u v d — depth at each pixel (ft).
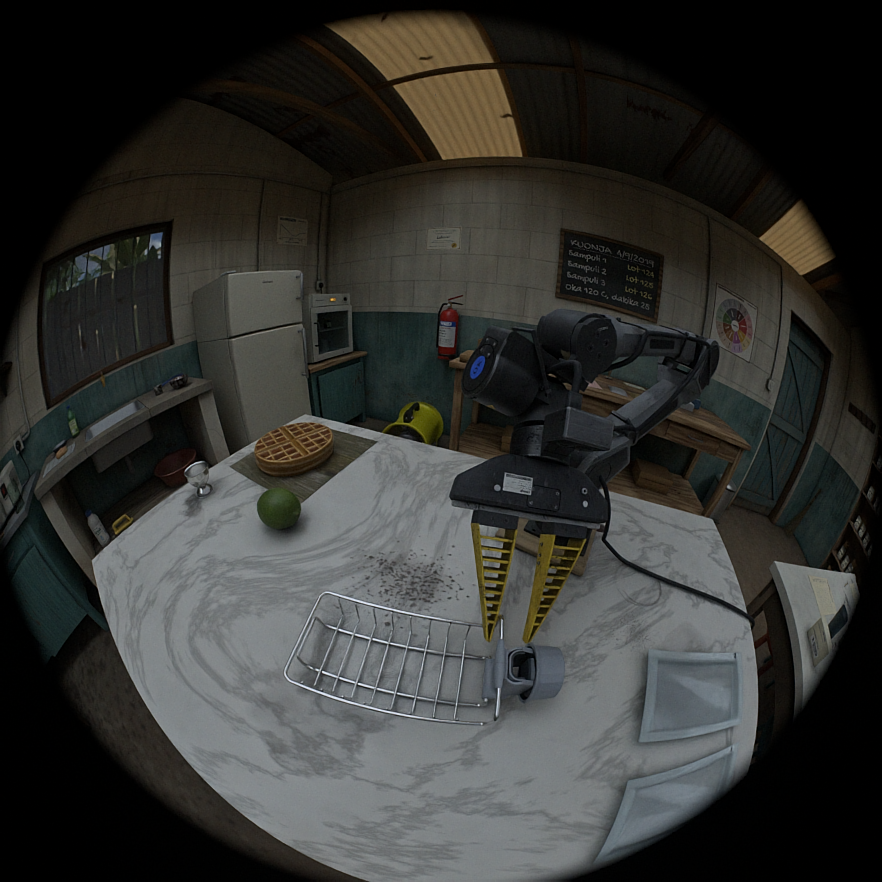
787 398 3.250
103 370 2.307
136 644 0.445
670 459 5.903
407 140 3.766
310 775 0.335
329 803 0.257
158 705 0.291
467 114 2.842
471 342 6.891
